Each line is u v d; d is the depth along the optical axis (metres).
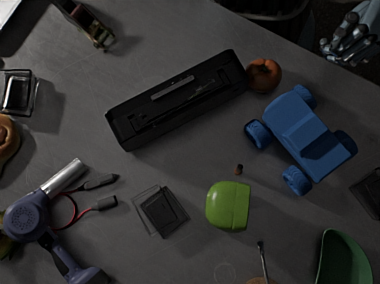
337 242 1.160
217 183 1.082
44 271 1.170
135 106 1.112
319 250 1.161
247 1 1.478
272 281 1.091
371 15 0.975
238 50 1.253
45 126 1.231
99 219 1.187
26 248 1.180
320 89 1.229
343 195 1.182
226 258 1.163
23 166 1.215
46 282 1.165
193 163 1.205
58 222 1.189
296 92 1.127
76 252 1.175
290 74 1.238
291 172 1.136
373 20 0.973
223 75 1.120
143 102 1.114
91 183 1.186
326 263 1.153
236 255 1.164
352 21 0.983
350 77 1.232
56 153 1.219
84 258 1.172
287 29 1.604
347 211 1.175
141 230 1.180
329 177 1.190
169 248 1.171
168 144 1.215
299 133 1.088
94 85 1.247
